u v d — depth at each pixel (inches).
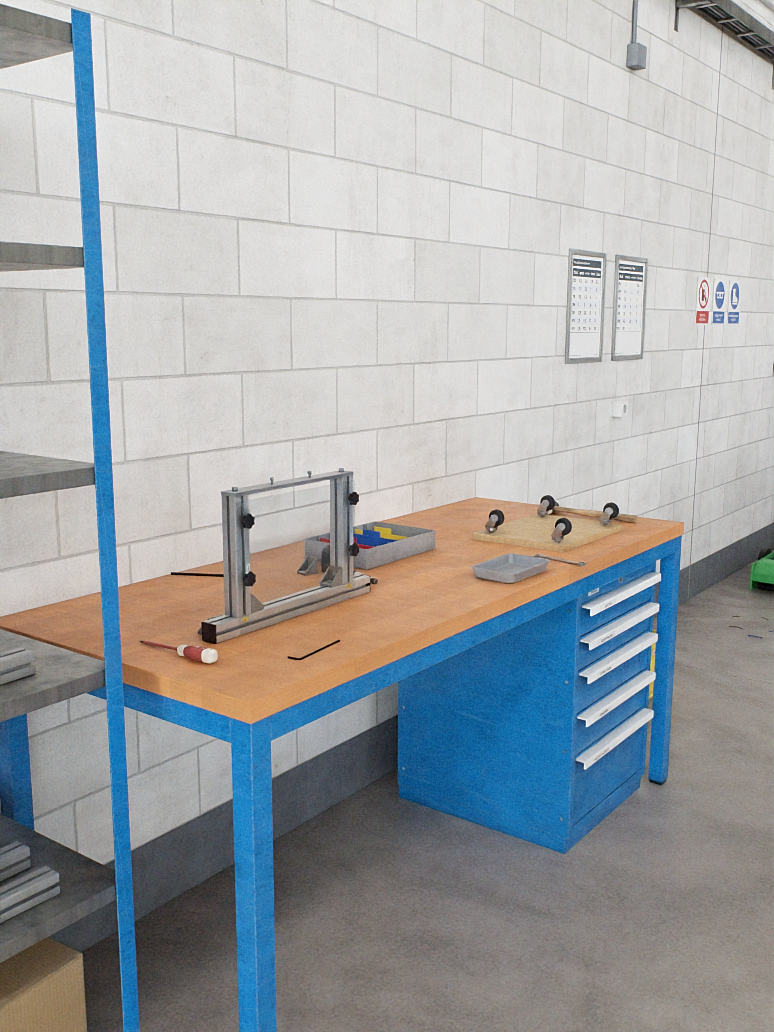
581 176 163.48
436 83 129.35
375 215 122.54
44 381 88.54
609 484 185.77
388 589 96.88
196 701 71.33
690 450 217.08
